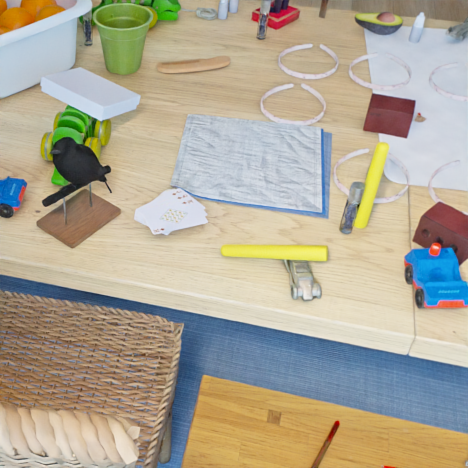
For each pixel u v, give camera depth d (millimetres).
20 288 1964
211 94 1330
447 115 1260
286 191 1100
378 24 1460
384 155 949
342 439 1095
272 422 1119
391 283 955
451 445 1084
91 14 1441
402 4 3318
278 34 1511
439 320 905
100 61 1433
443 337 884
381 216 1059
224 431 1109
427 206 1075
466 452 1075
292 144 1196
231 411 1136
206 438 1100
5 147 1209
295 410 1135
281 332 1832
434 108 1278
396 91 1324
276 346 1797
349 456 1073
